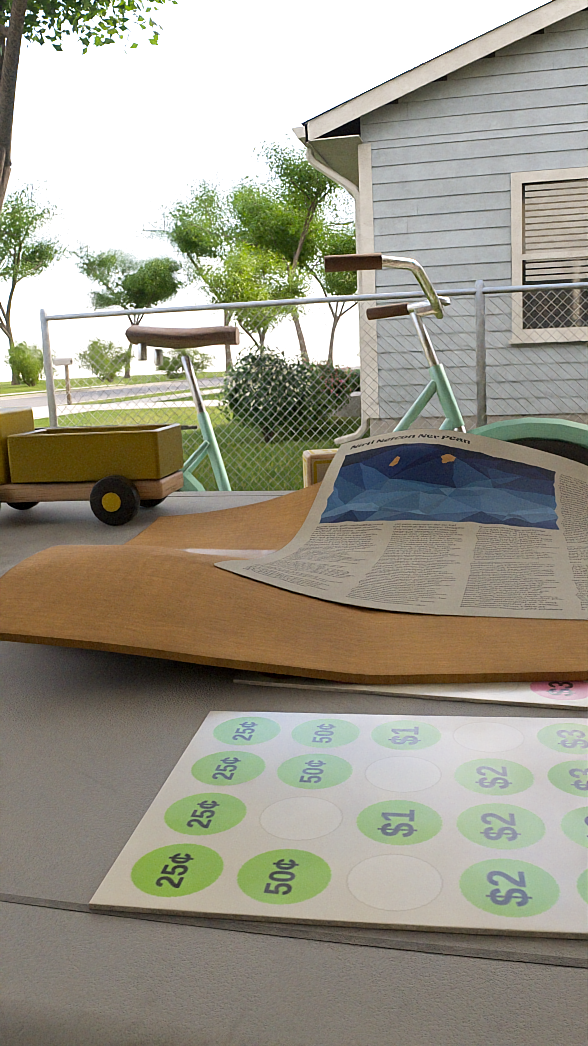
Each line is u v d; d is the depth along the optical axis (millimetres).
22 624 302
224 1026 141
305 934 164
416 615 349
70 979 154
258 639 307
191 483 2078
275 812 207
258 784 221
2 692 297
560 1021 138
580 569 413
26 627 300
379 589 388
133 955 160
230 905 172
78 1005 147
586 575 402
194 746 245
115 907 173
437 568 428
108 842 199
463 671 285
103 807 216
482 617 342
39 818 211
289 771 228
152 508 676
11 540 572
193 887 178
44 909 175
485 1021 139
